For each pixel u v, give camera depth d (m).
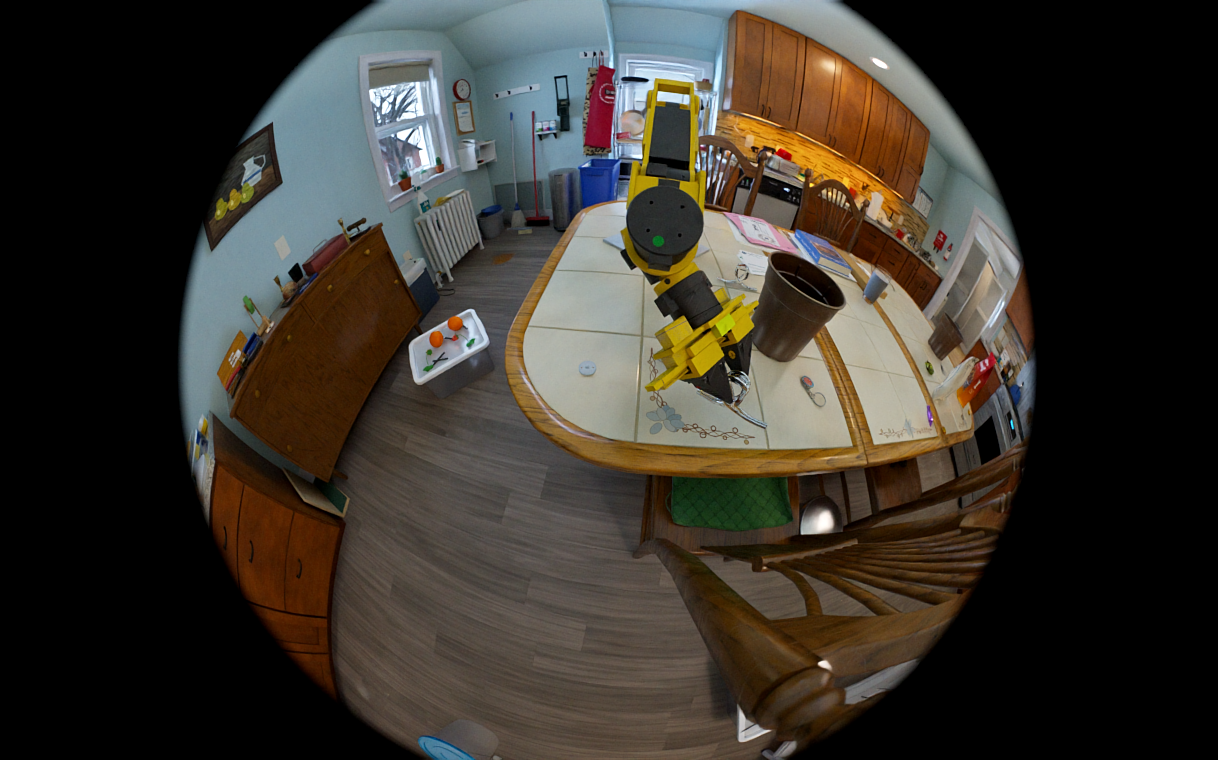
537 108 1.668
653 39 1.092
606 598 0.717
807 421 0.348
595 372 0.411
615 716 0.348
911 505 0.308
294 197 0.441
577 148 2.011
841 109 0.780
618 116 1.893
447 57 0.837
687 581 0.175
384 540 0.738
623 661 0.542
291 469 0.645
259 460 0.370
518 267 2.018
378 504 0.840
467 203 1.853
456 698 0.302
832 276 0.676
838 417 0.348
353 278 0.849
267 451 0.479
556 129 1.822
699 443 0.336
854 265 0.720
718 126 1.565
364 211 1.025
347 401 0.908
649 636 0.611
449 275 1.903
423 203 1.412
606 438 0.343
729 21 0.595
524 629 0.614
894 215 1.391
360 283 0.918
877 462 0.285
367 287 0.973
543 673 0.489
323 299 0.689
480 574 0.739
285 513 0.331
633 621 0.655
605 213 0.848
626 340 0.453
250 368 0.302
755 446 0.329
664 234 0.180
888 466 0.524
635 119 1.812
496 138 1.922
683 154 0.245
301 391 0.608
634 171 0.216
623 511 0.935
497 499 0.944
